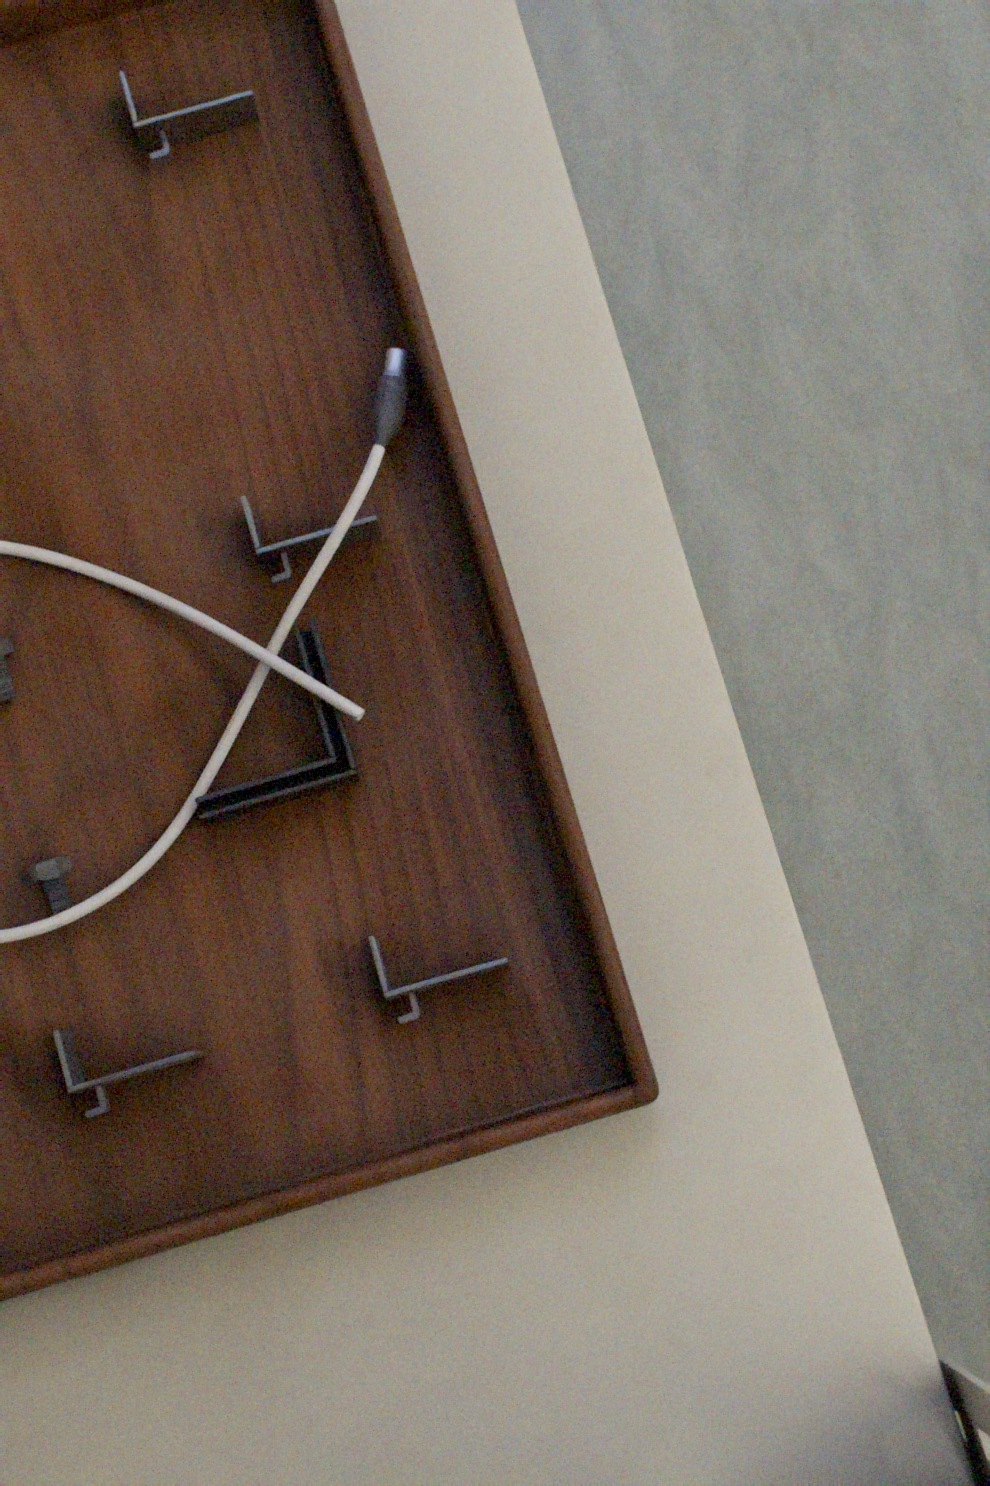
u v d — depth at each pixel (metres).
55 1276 0.591
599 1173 0.618
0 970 0.623
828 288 1.303
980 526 1.282
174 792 0.629
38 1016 0.621
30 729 0.632
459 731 0.631
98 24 0.661
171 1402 0.611
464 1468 0.608
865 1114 1.236
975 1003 1.244
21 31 0.654
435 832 0.627
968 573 1.278
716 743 0.635
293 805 0.628
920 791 1.261
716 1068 0.622
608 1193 0.618
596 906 0.604
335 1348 0.613
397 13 0.666
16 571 0.639
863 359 1.296
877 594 1.277
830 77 1.320
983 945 1.249
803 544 1.282
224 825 0.628
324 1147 0.615
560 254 0.656
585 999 0.620
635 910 0.629
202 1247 0.617
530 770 0.629
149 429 0.644
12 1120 0.617
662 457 1.289
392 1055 0.618
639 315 1.301
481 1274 0.615
